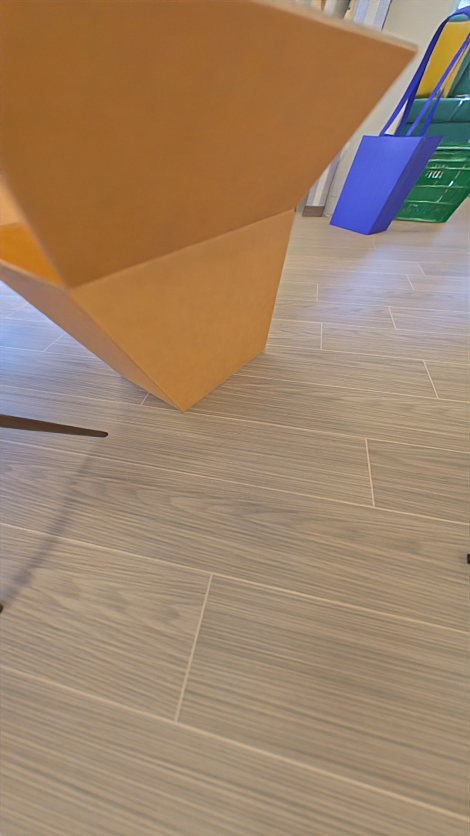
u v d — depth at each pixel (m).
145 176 0.104
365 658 0.247
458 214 1.269
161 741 0.216
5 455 0.403
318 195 1.188
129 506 0.347
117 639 0.259
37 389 0.501
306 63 0.103
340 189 1.215
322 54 0.103
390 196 0.931
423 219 1.184
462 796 0.196
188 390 0.395
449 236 1.054
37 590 0.287
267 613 0.270
